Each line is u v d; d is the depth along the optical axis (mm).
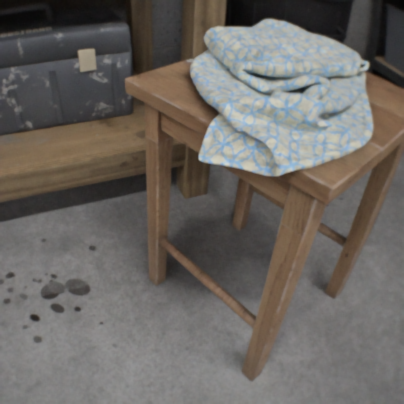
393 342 694
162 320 758
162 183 649
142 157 933
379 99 509
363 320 747
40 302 790
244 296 803
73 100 941
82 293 808
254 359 619
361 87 496
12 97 882
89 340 723
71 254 895
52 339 723
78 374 669
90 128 965
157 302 791
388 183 600
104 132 950
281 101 401
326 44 550
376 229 960
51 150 883
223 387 651
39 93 901
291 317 762
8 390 636
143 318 761
